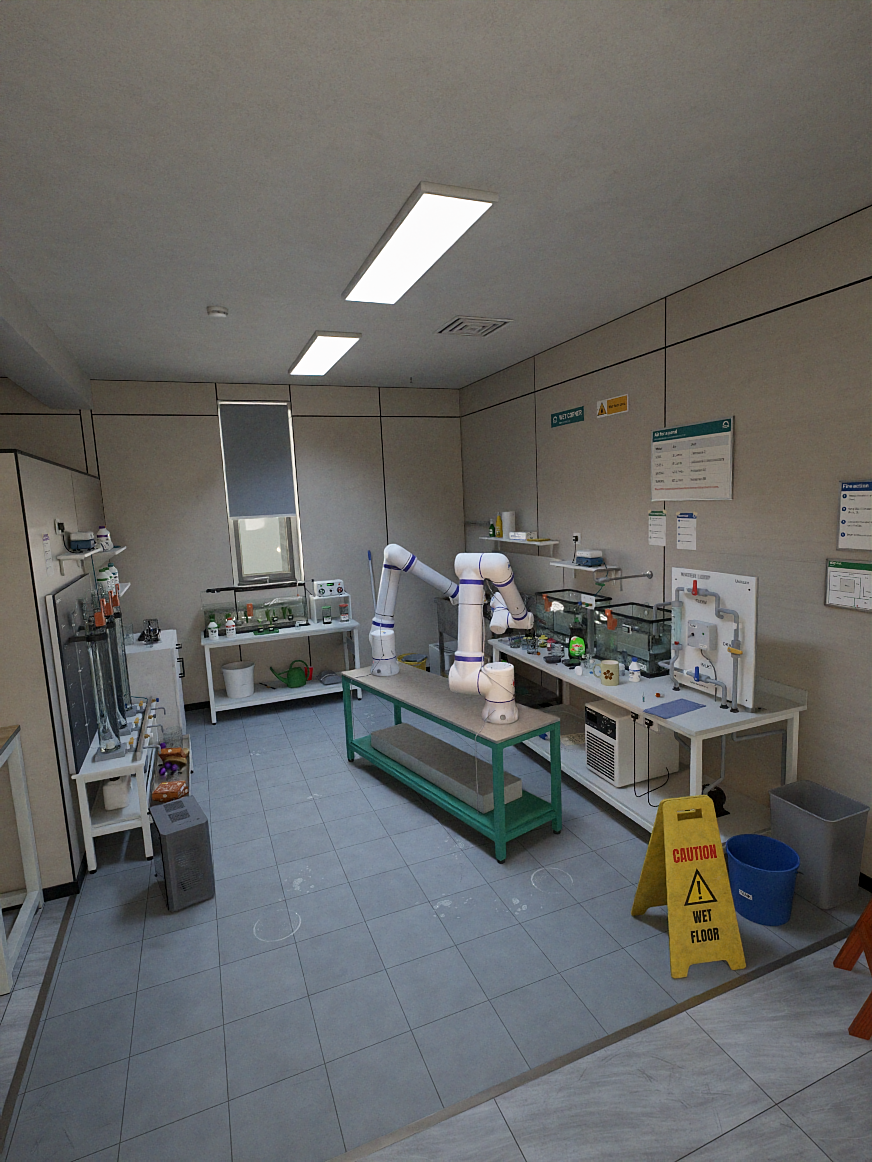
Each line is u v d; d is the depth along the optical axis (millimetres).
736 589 2807
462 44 1466
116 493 5098
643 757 3390
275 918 2689
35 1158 1731
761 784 3177
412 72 1554
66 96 1584
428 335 4077
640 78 1616
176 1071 1979
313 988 2291
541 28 1427
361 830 3375
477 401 5800
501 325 3904
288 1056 2014
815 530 2771
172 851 2721
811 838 2585
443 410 6107
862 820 2577
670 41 1487
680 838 2330
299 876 2984
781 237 2711
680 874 2311
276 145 1843
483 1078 1907
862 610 2593
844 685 2712
